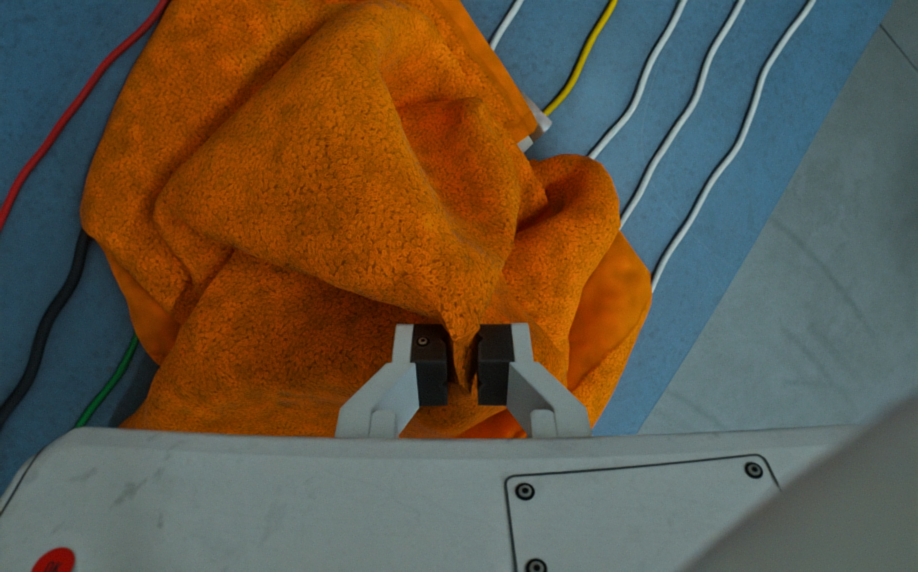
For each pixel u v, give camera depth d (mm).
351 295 199
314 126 166
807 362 1380
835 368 1410
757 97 309
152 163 215
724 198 318
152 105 216
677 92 300
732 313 1294
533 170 261
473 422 199
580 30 282
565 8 278
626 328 267
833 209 1324
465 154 203
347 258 157
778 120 319
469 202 195
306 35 225
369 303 195
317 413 230
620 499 104
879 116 1317
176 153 218
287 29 221
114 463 111
